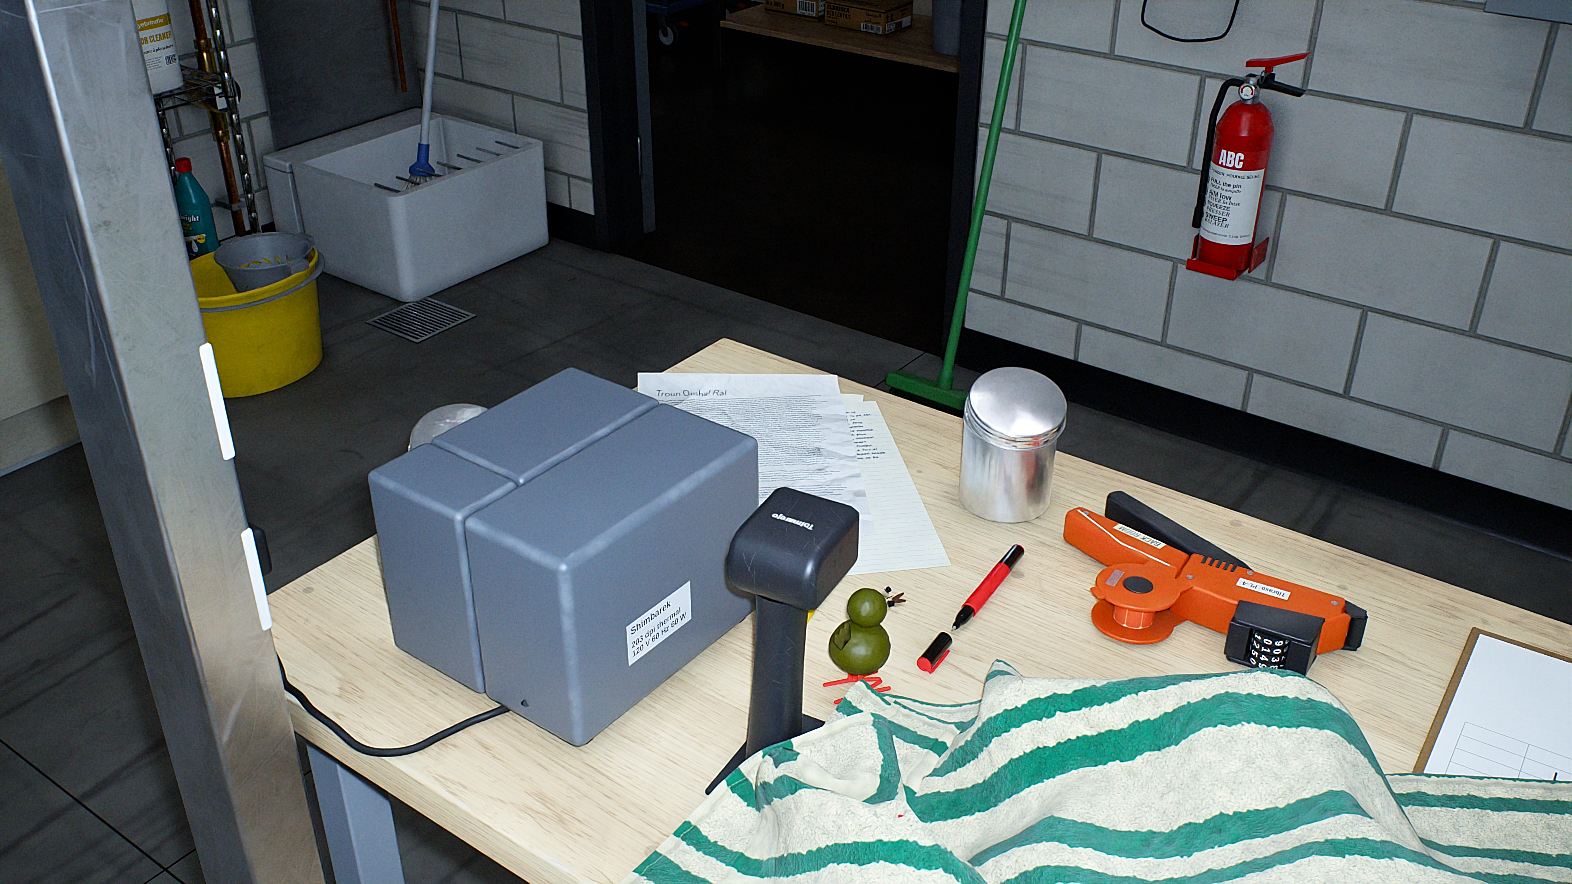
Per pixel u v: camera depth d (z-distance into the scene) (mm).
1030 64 3091
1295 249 2903
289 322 3373
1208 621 1157
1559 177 2559
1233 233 2841
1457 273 2732
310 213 3922
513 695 1049
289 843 1104
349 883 1291
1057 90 3077
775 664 971
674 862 944
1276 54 2769
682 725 1066
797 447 1410
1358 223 2806
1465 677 1108
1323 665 1126
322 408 3338
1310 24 2709
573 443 1083
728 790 985
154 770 2309
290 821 1098
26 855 2153
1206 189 2860
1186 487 3045
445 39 4181
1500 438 2812
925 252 4136
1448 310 2770
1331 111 2751
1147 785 904
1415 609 1188
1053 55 3050
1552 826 968
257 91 3897
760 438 1425
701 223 4326
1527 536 2852
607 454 1070
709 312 3787
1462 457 2871
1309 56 2739
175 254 873
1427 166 2686
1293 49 2746
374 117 4220
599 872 943
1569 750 1038
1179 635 1158
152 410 893
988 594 1190
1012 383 1278
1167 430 3245
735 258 4097
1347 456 3014
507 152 4123
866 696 1070
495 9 4007
